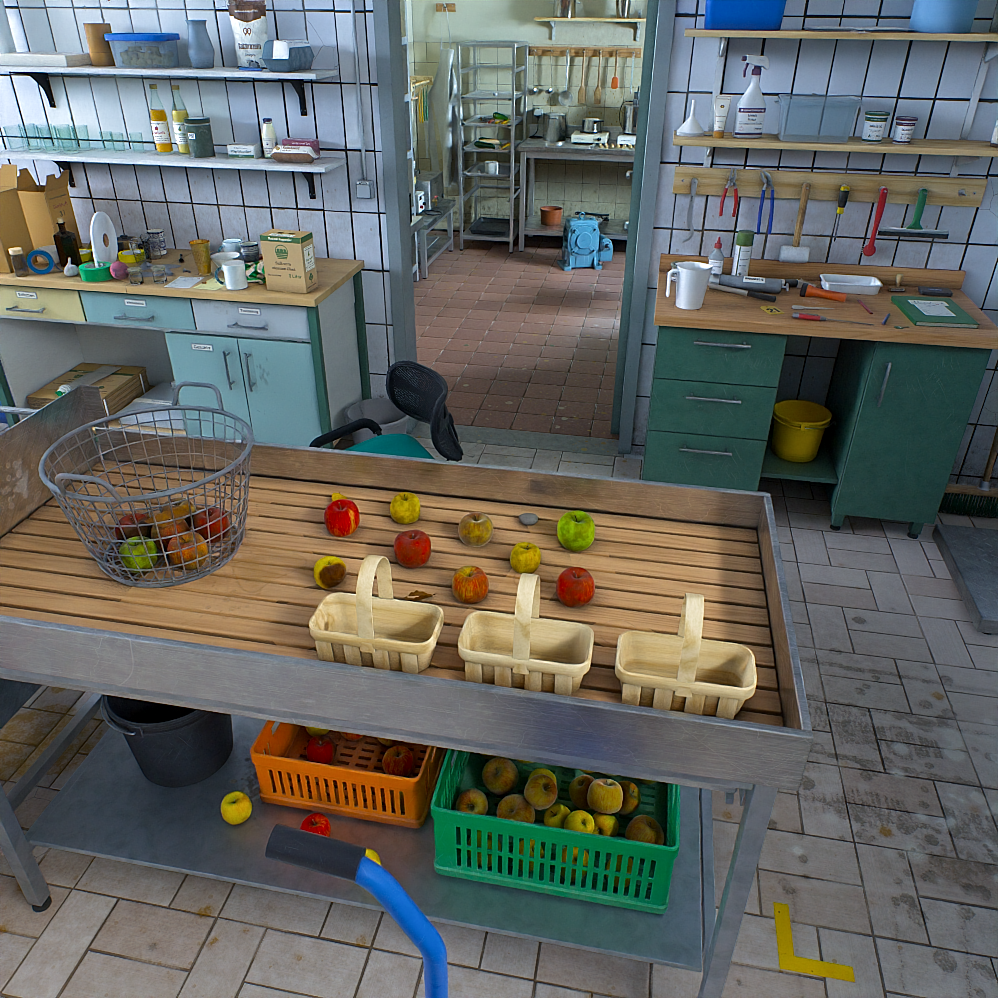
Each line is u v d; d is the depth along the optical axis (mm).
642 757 1252
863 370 3018
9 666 1431
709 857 1826
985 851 2071
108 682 1402
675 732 1213
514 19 6657
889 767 2298
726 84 3038
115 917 1903
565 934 1656
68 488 1912
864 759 2321
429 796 1903
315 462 1923
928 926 1901
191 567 1618
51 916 1904
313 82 3311
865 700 2519
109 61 3298
